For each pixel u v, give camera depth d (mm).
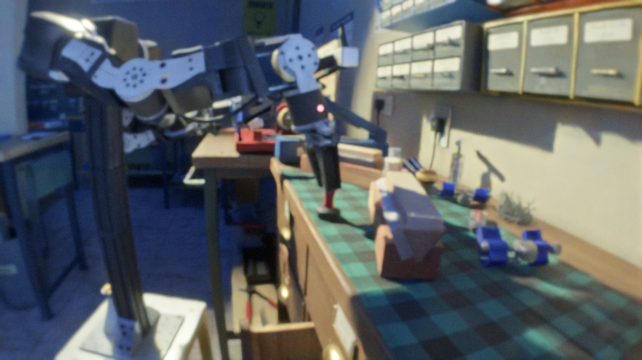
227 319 1455
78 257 1584
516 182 600
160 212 2726
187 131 732
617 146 376
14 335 993
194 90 372
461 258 375
